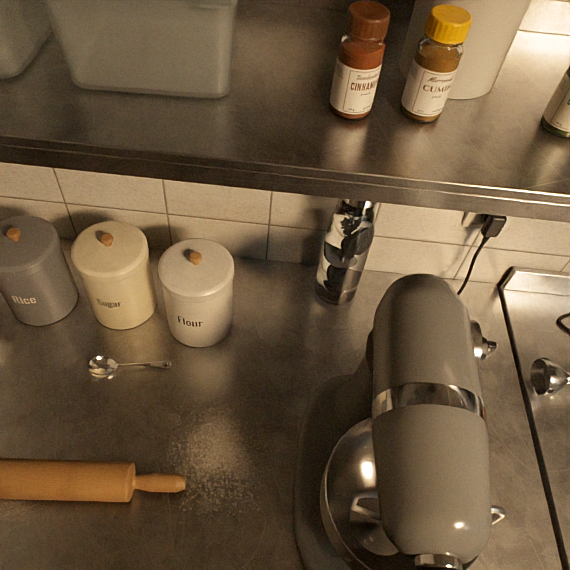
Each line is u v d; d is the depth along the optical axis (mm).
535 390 931
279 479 811
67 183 962
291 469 822
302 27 638
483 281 1092
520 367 971
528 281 1052
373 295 1045
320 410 848
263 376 918
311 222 993
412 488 492
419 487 489
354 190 494
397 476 508
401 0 656
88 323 959
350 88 495
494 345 631
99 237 864
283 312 1005
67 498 742
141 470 805
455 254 1033
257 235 1034
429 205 502
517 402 922
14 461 752
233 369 922
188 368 917
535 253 1012
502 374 955
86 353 921
